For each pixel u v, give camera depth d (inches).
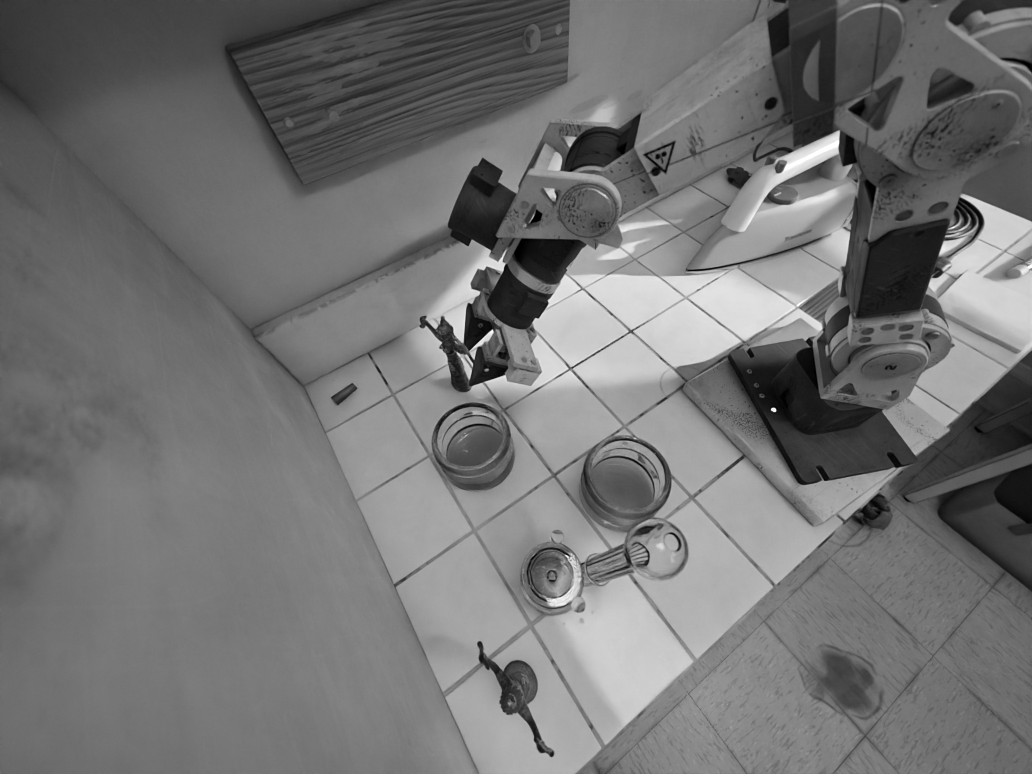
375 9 12.47
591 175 10.54
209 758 4.97
